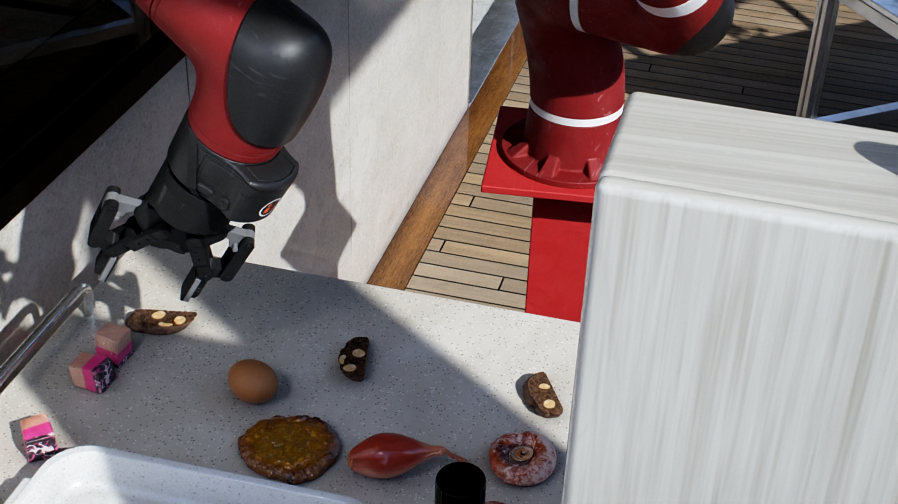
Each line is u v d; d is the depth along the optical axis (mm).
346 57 2554
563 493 644
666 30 1571
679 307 576
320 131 2474
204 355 1366
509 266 3073
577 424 619
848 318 562
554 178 1849
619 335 589
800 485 610
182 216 1125
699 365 588
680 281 569
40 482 1148
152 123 1773
